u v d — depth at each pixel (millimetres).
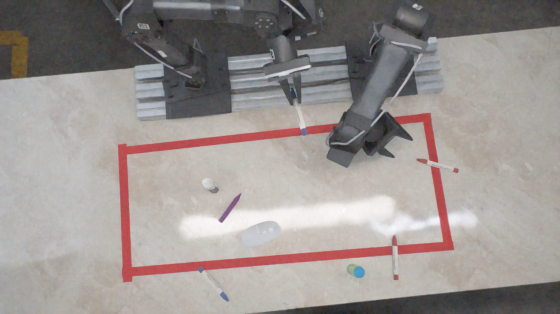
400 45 774
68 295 1128
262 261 1144
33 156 1204
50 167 1198
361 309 1793
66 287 1132
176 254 1149
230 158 1202
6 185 1188
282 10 822
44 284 1134
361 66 1196
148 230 1162
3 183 1189
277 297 1126
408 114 1226
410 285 1131
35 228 1164
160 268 1141
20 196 1181
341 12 2070
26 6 2080
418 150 1205
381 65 804
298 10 808
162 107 1196
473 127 1218
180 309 1120
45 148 1209
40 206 1176
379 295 1126
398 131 1052
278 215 1169
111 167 1197
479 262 1143
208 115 1227
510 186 1184
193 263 1144
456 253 1148
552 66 1255
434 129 1217
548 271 1138
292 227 1162
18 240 1157
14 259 1147
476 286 1130
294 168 1195
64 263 1145
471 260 1144
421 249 1150
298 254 1148
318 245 1152
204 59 1075
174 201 1177
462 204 1174
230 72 1236
